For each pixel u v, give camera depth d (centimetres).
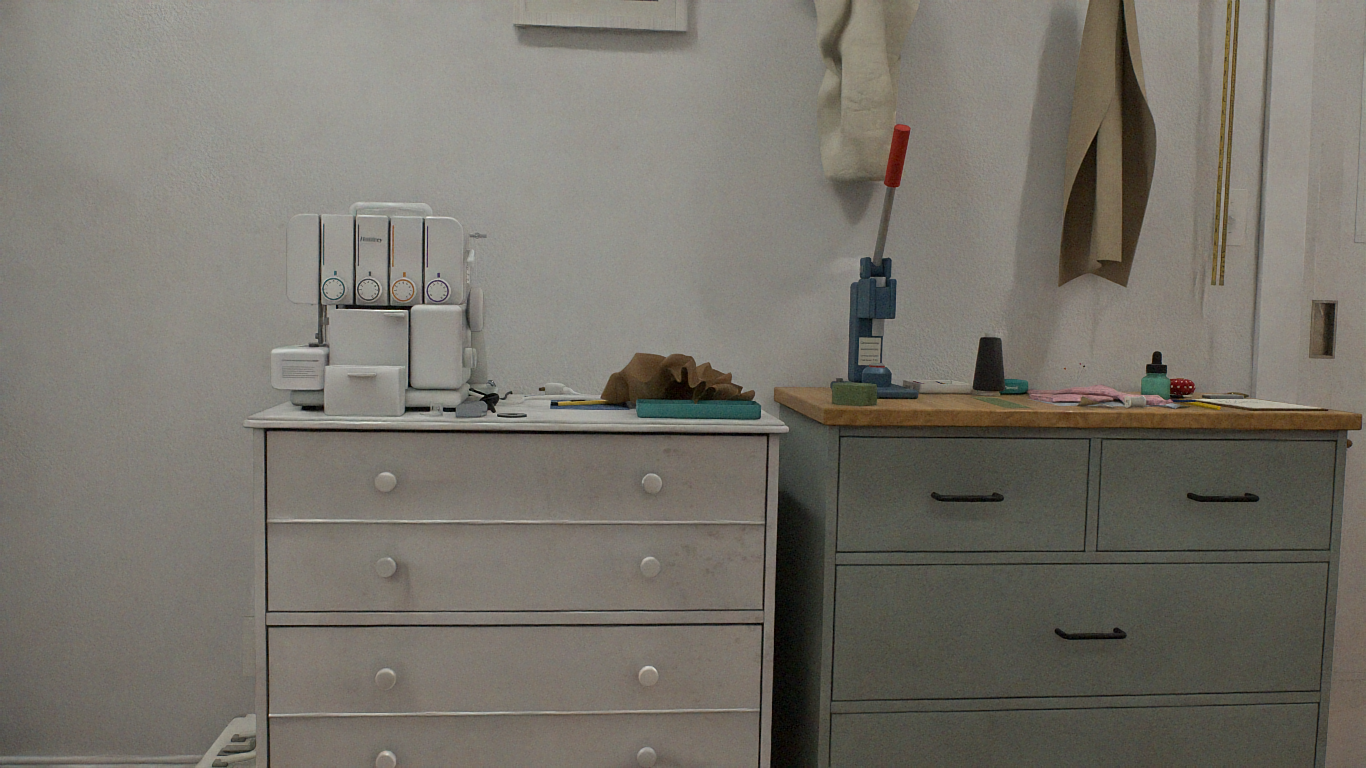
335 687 175.0
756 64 222.7
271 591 173.1
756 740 182.1
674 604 179.3
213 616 220.0
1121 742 192.5
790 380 227.7
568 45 218.9
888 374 205.9
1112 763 192.6
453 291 181.8
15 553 215.5
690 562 179.0
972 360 231.1
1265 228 233.2
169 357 215.8
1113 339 233.7
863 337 212.7
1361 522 244.6
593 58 219.6
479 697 177.3
